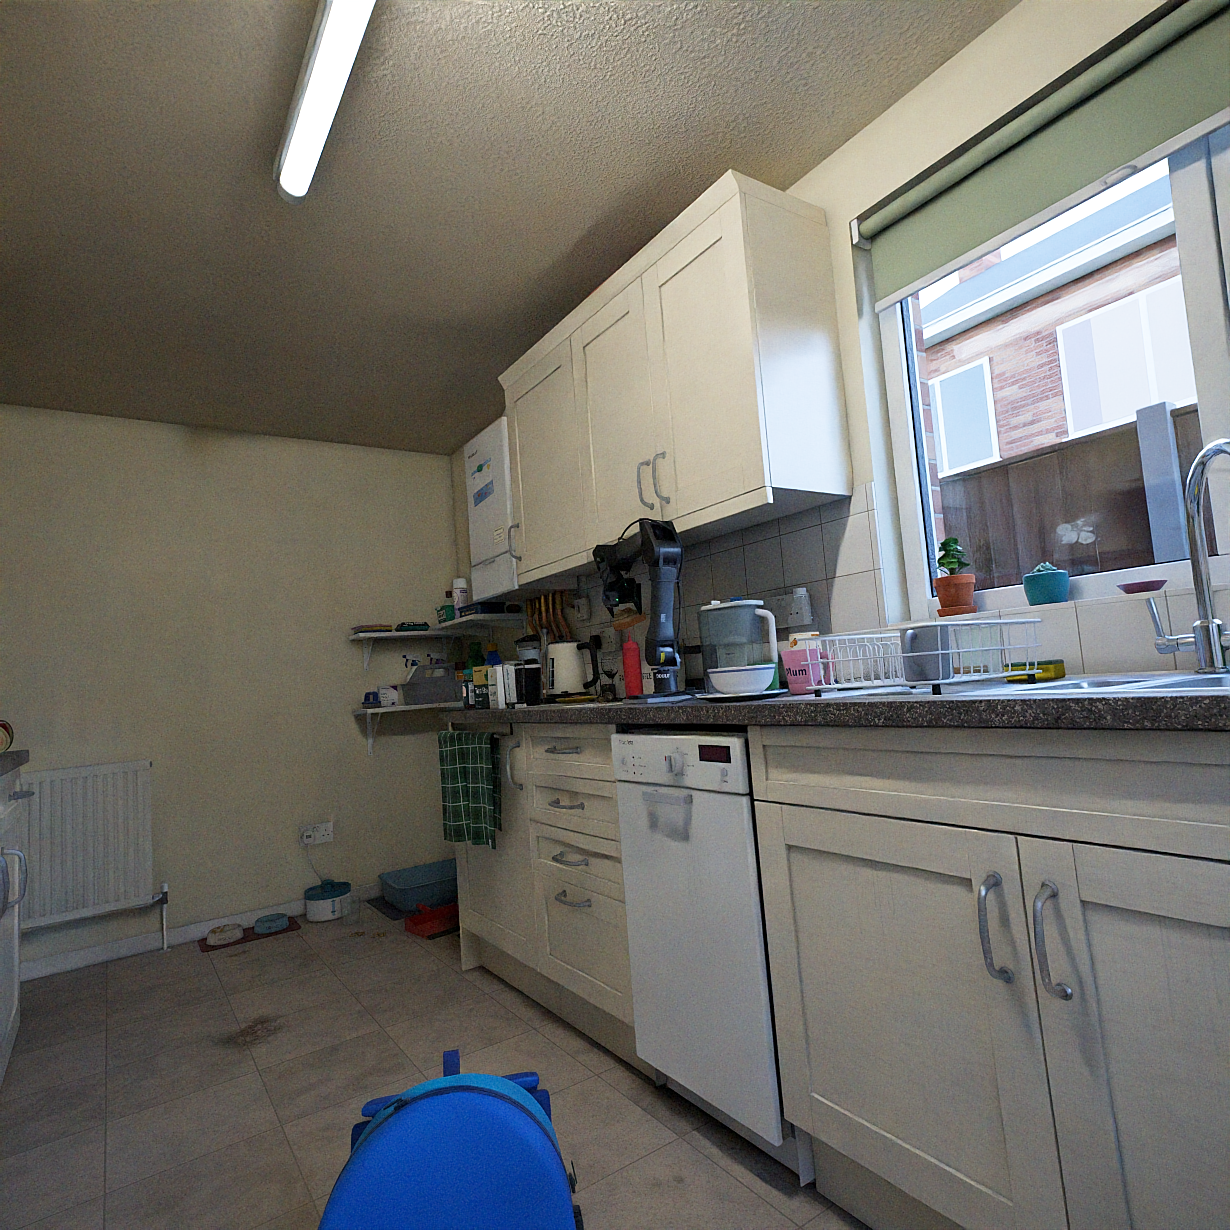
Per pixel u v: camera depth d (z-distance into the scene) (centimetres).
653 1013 168.3
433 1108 85.7
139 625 328.6
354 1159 82.4
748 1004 143.0
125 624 325.8
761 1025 140.2
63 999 271.7
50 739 307.7
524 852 223.6
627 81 168.3
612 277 221.3
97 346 269.3
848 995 126.7
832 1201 138.1
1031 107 159.1
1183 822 86.5
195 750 335.0
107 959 309.2
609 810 186.3
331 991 255.8
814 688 141.2
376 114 172.4
